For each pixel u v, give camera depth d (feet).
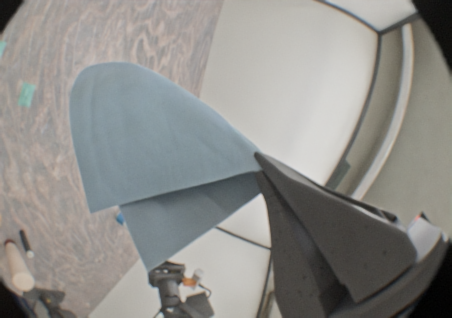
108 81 0.281
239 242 3.172
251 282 2.306
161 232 0.202
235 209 0.237
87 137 0.253
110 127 0.256
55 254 0.596
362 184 1.198
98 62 0.685
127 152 0.254
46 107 0.459
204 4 1.249
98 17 0.464
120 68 0.324
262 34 1.597
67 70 0.498
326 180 2.052
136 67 0.350
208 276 2.312
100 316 0.914
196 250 2.777
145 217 0.226
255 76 1.902
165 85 0.300
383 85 2.349
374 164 1.067
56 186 0.660
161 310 0.641
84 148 0.252
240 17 1.571
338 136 1.744
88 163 0.253
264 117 2.094
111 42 0.684
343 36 1.121
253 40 1.682
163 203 0.253
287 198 0.165
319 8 1.060
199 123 0.269
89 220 1.038
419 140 1.193
